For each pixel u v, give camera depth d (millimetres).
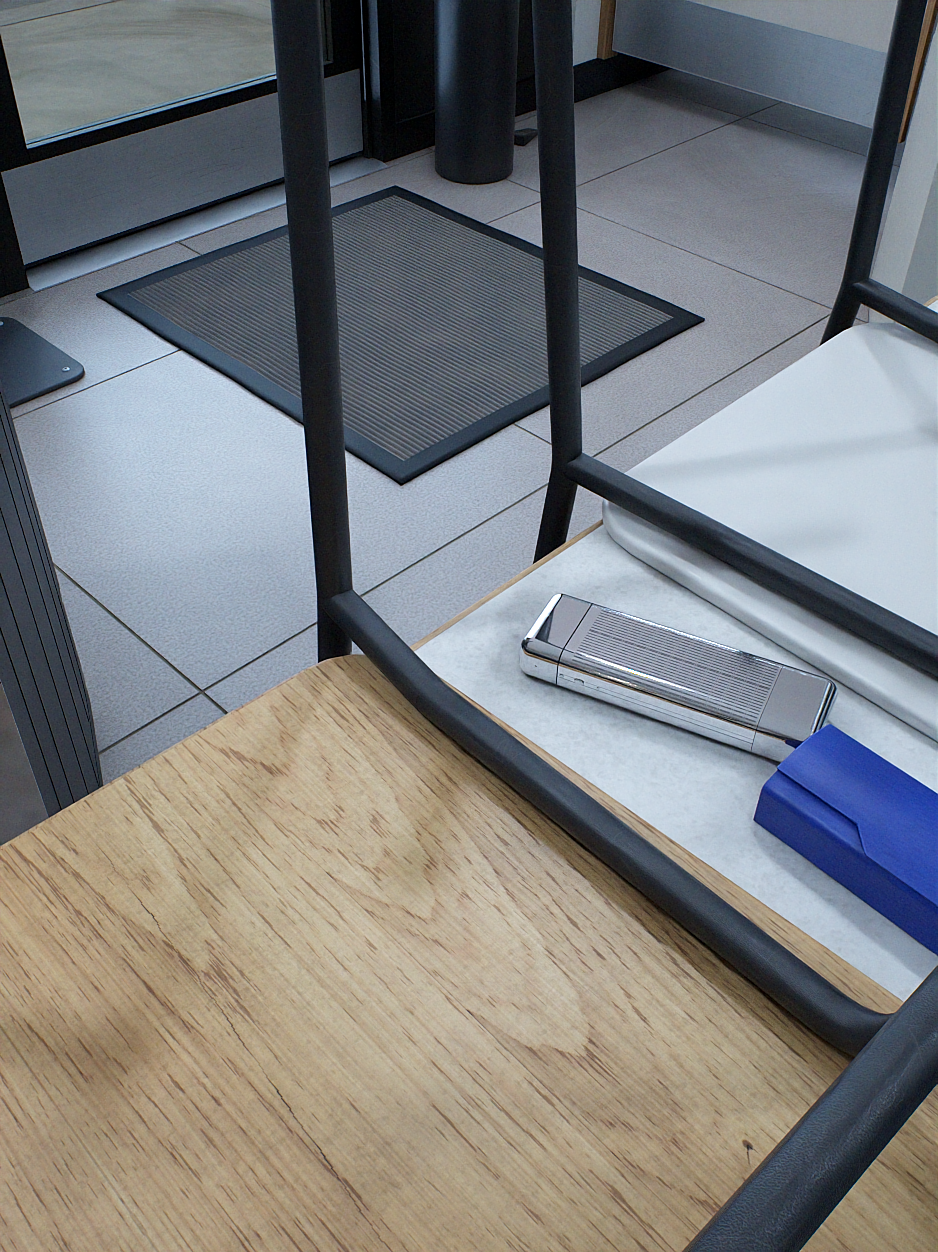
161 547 1904
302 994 481
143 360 2336
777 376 845
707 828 561
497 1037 468
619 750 597
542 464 2091
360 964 491
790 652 651
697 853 550
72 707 1298
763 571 660
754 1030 472
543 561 709
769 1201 180
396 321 2454
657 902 504
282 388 2254
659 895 501
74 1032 467
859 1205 422
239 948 496
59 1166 429
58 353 2328
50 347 2345
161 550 1899
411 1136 439
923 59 2797
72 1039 465
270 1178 427
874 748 600
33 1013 473
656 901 504
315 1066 458
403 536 1934
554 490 738
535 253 2698
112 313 2476
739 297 2568
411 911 511
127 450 2105
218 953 494
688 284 2610
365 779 565
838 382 840
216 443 2126
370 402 2222
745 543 669
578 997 481
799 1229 179
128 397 2235
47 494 2006
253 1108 446
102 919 506
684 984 487
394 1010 476
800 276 2646
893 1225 418
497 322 2457
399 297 2532
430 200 2908
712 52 3189
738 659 610
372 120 3042
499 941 500
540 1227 415
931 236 1915
